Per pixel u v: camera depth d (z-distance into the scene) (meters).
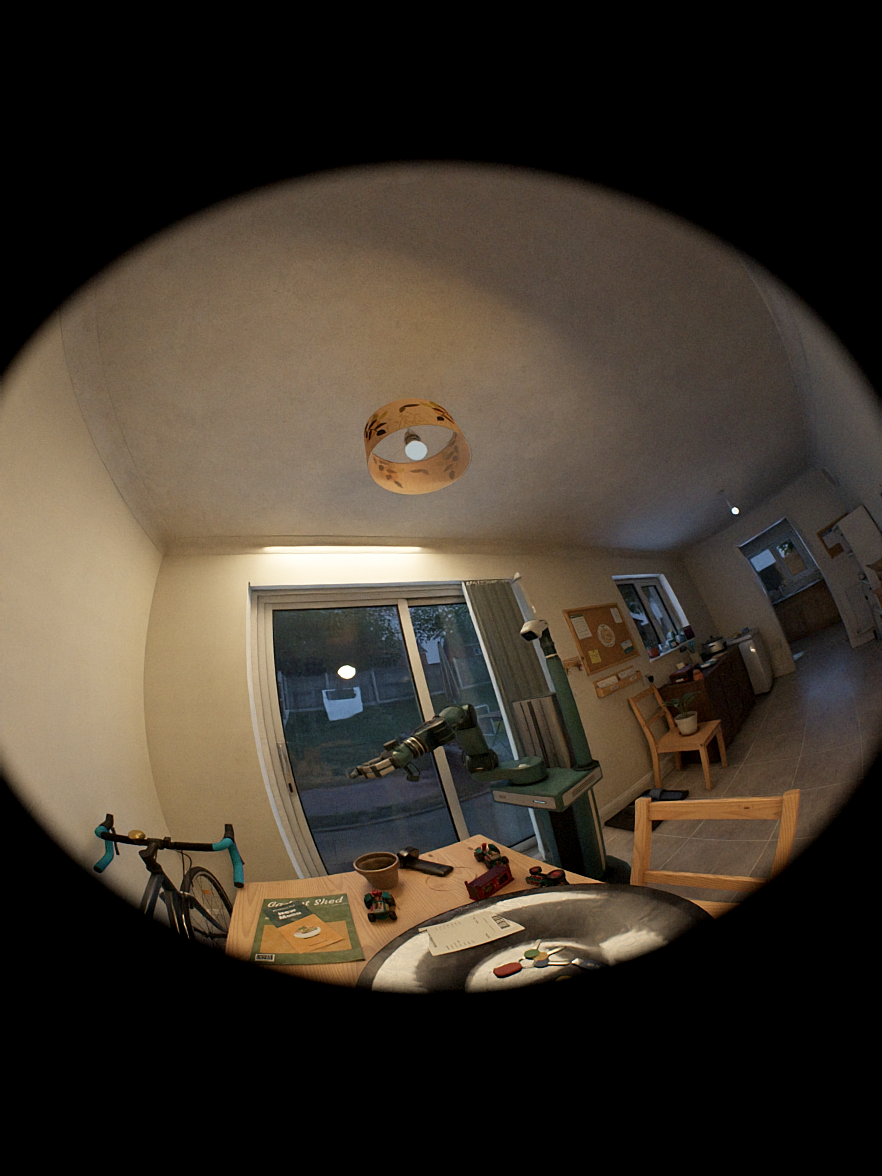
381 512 1.461
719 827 0.544
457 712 0.748
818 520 1.512
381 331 0.600
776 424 0.971
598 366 0.776
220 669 1.054
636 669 1.894
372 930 0.189
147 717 0.786
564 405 0.967
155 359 0.423
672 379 0.799
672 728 1.538
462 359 0.739
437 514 1.575
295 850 0.742
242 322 0.445
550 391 0.896
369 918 0.223
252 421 0.787
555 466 1.339
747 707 1.586
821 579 2.162
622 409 0.990
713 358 0.638
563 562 2.252
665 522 2.222
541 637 0.945
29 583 0.311
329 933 0.162
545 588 2.009
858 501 0.802
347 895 0.319
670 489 1.689
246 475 1.007
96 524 0.621
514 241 0.320
